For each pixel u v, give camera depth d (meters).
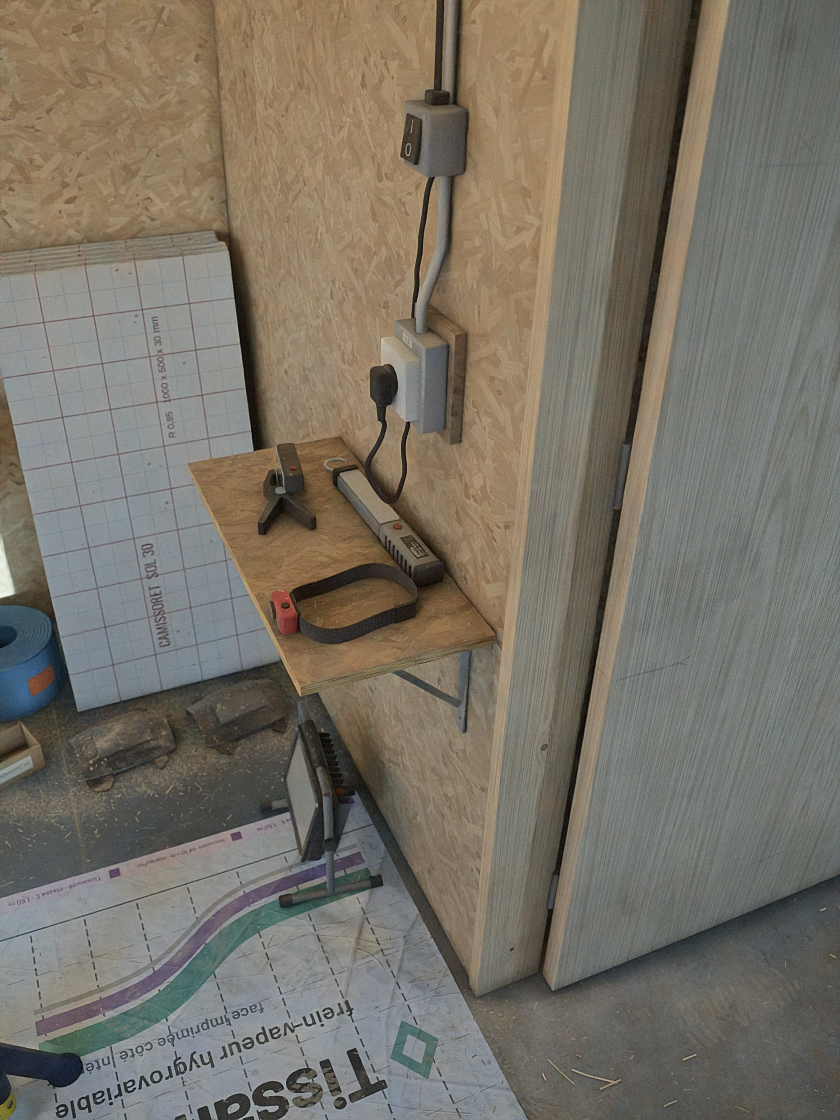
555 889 1.651
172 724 2.309
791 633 1.451
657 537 1.223
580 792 1.494
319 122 1.563
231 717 2.264
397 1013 1.728
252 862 1.991
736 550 1.298
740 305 1.076
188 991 1.750
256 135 1.899
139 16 1.948
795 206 1.033
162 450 2.189
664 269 1.050
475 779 1.541
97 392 2.089
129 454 2.162
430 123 1.099
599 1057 1.672
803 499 1.297
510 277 1.106
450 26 1.079
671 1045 1.692
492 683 1.398
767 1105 1.606
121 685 2.345
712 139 0.950
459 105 1.128
